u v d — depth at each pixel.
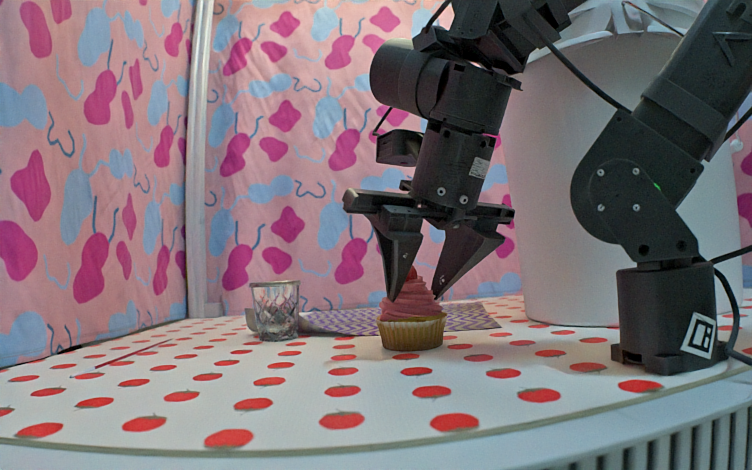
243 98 0.820
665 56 0.325
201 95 0.777
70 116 0.414
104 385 0.243
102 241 0.478
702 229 0.316
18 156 0.313
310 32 0.854
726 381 0.167
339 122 0.849
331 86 0.853
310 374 0.281
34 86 0.332
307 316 0.687
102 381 0.254
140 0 0.580
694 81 0.188
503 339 0.357
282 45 0.854
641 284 0.206
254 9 0.848
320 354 0.354
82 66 0.430
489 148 0.300
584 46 0.352
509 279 0.824
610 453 0.133
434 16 0.269
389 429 0.170
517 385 0.216
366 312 0.699
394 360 0.312
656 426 0.138
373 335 0.441
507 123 0.454
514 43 0.288
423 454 0.148
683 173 0.189
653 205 0.192
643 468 0.134
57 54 0.376
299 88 0.836
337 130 0.846
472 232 0.347
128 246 0.554
